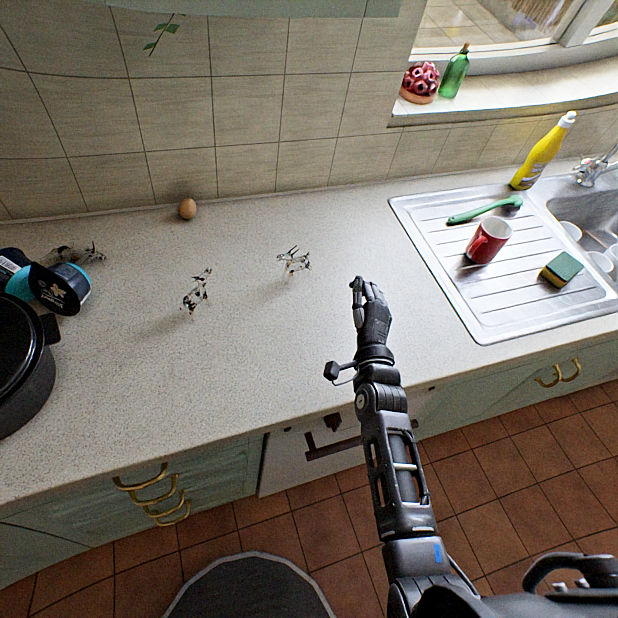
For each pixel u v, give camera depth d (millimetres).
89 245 921
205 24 739
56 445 679
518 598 174
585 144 1365
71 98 766
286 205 1086
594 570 193
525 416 1858
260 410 759
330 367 593
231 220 1027
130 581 1329
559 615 164
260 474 1189
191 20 728
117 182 929
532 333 949
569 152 1371
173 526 1428
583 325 987
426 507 507
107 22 699
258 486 1315
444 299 975
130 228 966
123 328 816
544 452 1773
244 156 980
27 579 1315
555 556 215
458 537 1535
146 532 1408
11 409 627
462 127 1129
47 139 810
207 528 1439
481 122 1137
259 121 920
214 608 1120
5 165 828
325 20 797
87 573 1330
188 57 771
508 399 1464
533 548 1552
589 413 1912
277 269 958
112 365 770
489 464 1709
